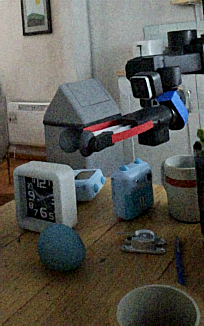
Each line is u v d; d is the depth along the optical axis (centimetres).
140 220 66.7
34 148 355.4
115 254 56.6
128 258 55.3
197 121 218.1
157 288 41.3
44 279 51.9
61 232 53.4
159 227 63.7
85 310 45.1
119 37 303.3
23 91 363.4
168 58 86.1
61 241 52.3
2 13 379.7
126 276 51.0
